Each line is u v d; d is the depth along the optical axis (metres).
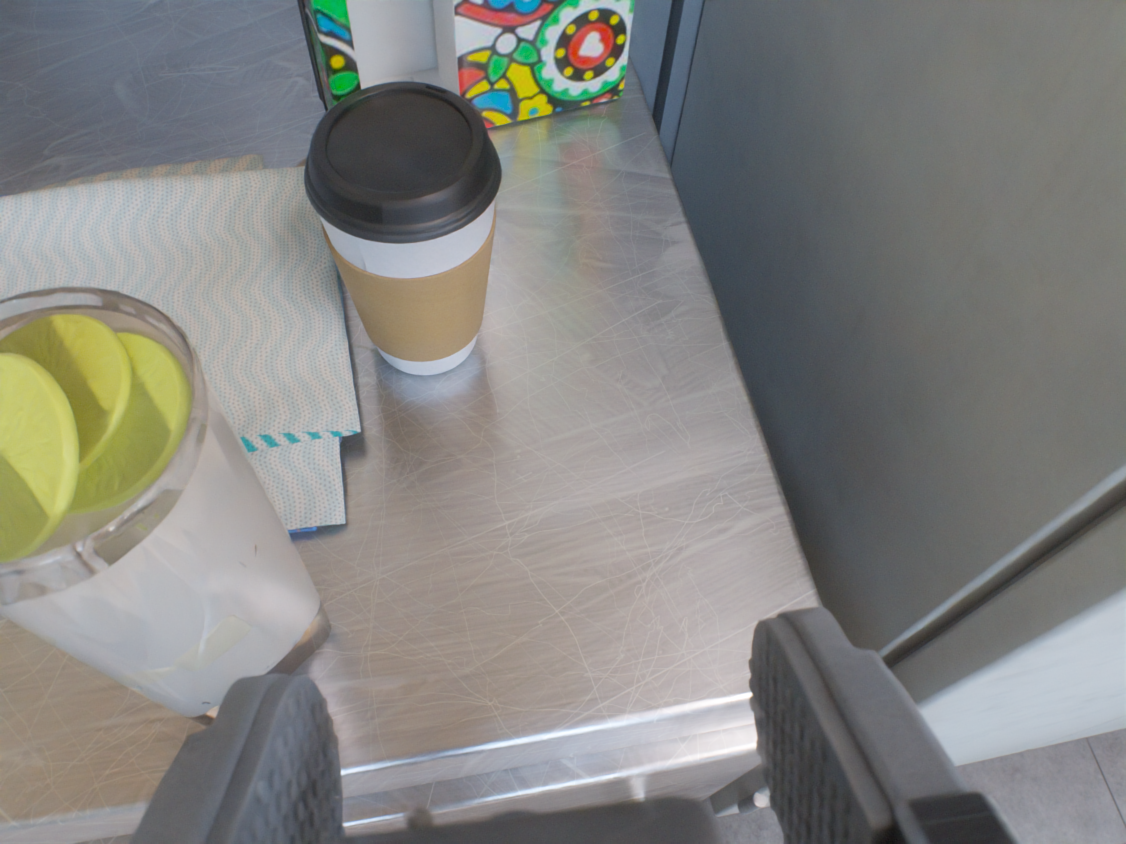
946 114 0.411
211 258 0.351
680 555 0.317
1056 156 0.342
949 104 0.407
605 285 0.383
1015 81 0.359
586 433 0.342
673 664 0.295
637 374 0.358
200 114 0.427
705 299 0.382
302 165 0.412
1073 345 0.347
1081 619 0.367
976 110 0.388
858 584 0.574
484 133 0.272
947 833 0.087
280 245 0.355
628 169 0.423
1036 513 0.384
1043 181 0.352
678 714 0.288
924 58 0.422
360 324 0.363
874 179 0.485
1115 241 0.318
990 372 0.404
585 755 0.330
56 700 0.276
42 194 0.354
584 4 0.390
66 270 0.343
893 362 0.492
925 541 0.482
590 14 0.396
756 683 0.143
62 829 0.268
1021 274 0.373
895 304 0.481
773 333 0.664
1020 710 0.637
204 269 0.347
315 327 0.336
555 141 0.431
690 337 0.370
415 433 0.337
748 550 0.319
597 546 0.317
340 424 0.321
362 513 0.318
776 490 0.333
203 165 0.386
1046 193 0.351
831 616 0.128
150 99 0.431
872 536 0.545
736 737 0.337
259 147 0.417
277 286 0.345
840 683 0.112
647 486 0.331
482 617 0.300
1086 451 0.348
